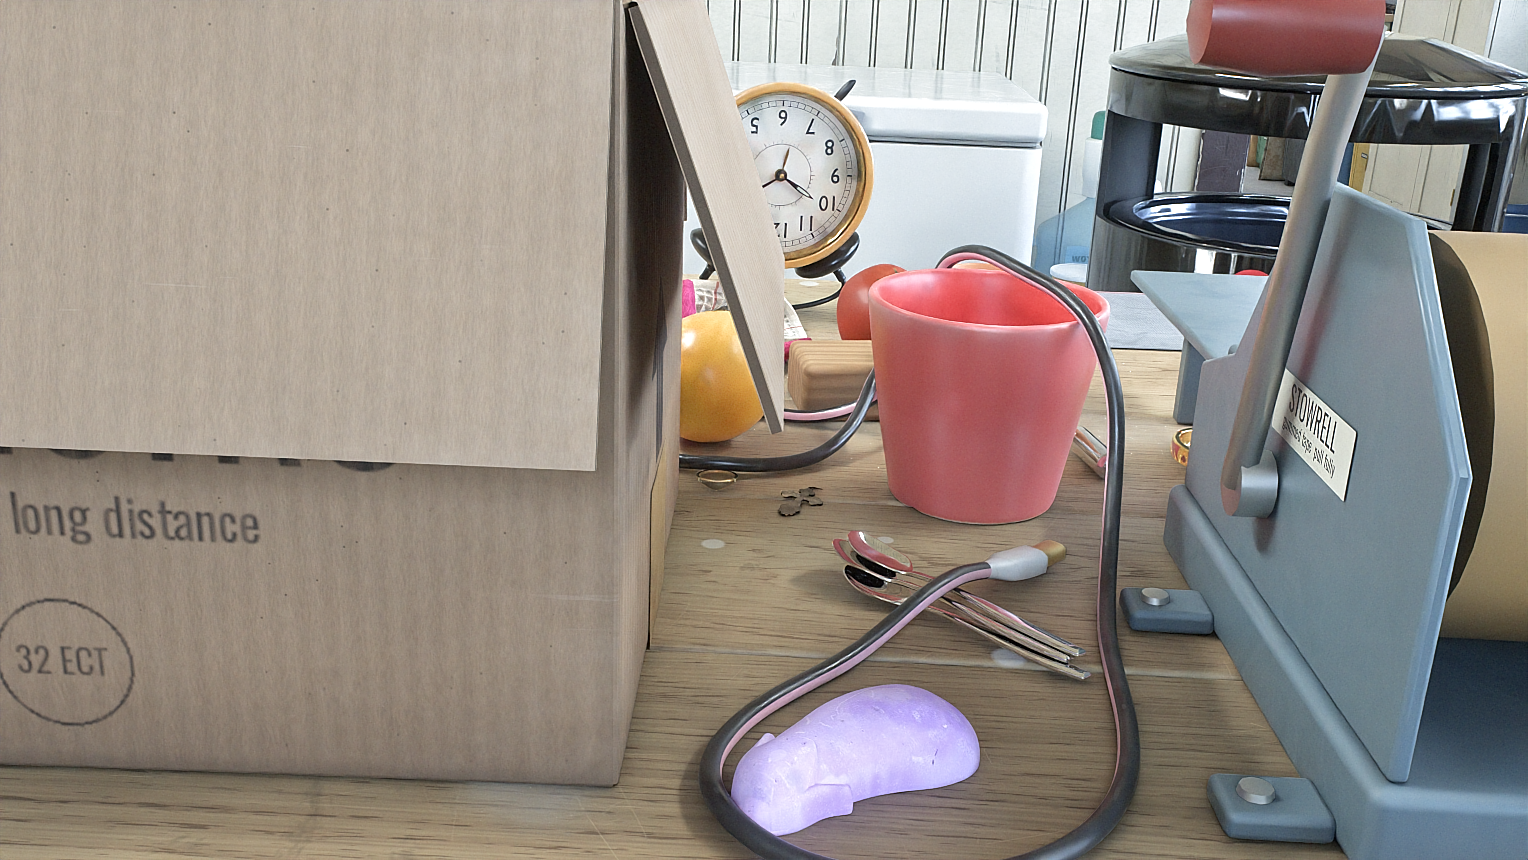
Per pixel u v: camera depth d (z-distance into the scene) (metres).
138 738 0.418
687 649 0.510
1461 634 0.418
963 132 2.187
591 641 0.405
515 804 0.414
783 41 2.782
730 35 2.782
